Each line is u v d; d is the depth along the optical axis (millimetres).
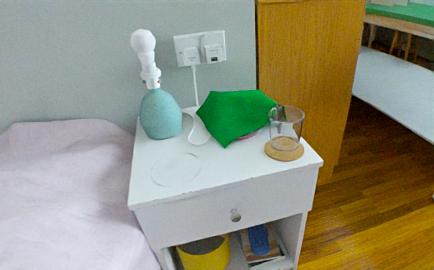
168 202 513
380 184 1169
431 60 2593
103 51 697
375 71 1786
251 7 729
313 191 605
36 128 710
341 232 977
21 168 581
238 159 580
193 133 692
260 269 821
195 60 715
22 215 465
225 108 696
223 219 580
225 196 542
